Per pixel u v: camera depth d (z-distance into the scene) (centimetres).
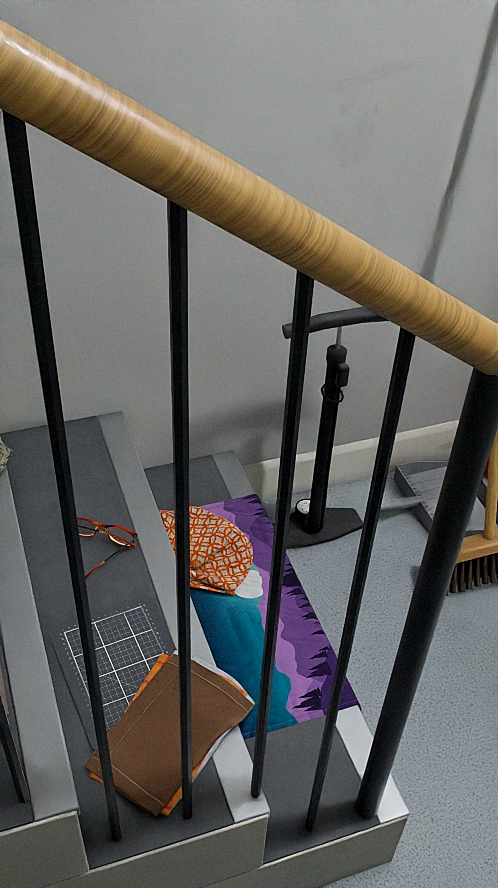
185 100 143.5
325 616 189.6
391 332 193.6
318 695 154.9
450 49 153.3
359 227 172.1
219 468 196.3
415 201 172.5
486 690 177.6
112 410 181.6
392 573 199.2
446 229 179.7
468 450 85.1
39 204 146.9
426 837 154.7
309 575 197.7
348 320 166.3
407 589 196.0
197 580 171.5
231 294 172.4
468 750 167.6
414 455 222.5
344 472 217.6
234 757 126.5
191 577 171.4
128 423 185.4
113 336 169.6
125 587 148.4
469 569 192.7
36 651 117.5
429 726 171.1
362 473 220.2
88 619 83.7
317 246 62.3
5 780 104.0
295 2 138.9
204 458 198.5
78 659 137.2
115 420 179.7
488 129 167.0
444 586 99.2
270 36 141.2
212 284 169.4
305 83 148.6
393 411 78.8
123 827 118.3
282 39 142.2
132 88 139.3
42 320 60.3
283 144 154.8
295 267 63.8
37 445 173.2
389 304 68.1
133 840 117.0
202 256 164.4
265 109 149.3
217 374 184.7
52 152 141.8
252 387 190.5
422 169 168.1
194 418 190.8
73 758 125.3
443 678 179.3
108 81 137.3
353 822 138.2
